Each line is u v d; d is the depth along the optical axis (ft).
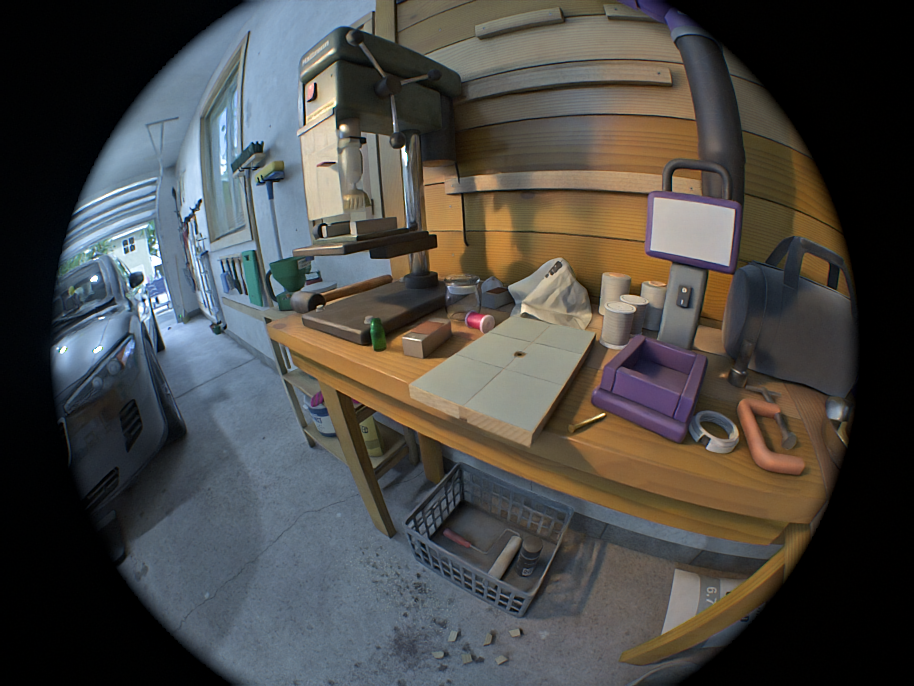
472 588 2.472
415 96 1.527
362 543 3.200
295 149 3.421
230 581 2.348
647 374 1.012
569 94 1.493
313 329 1.844
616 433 0.839
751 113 0.802
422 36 1.756
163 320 15.092
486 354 1.258
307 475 4.235
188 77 3.902
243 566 2.608
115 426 2.337
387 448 4.190
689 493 0.654
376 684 1.571
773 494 0.466
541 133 1.740
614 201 1.680
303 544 3.096
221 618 1.814
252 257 5.318
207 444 4.696
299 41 2.505
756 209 1.102
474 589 2.457
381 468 3.904
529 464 1.149
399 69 1.318
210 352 9.089
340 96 1.142
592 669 1.549
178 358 8.772
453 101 1.894
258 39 2.923
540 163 1.849
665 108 1.187
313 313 1.865
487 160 2.058
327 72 1.095
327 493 3.929
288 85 2.989
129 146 5.248
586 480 1.008
